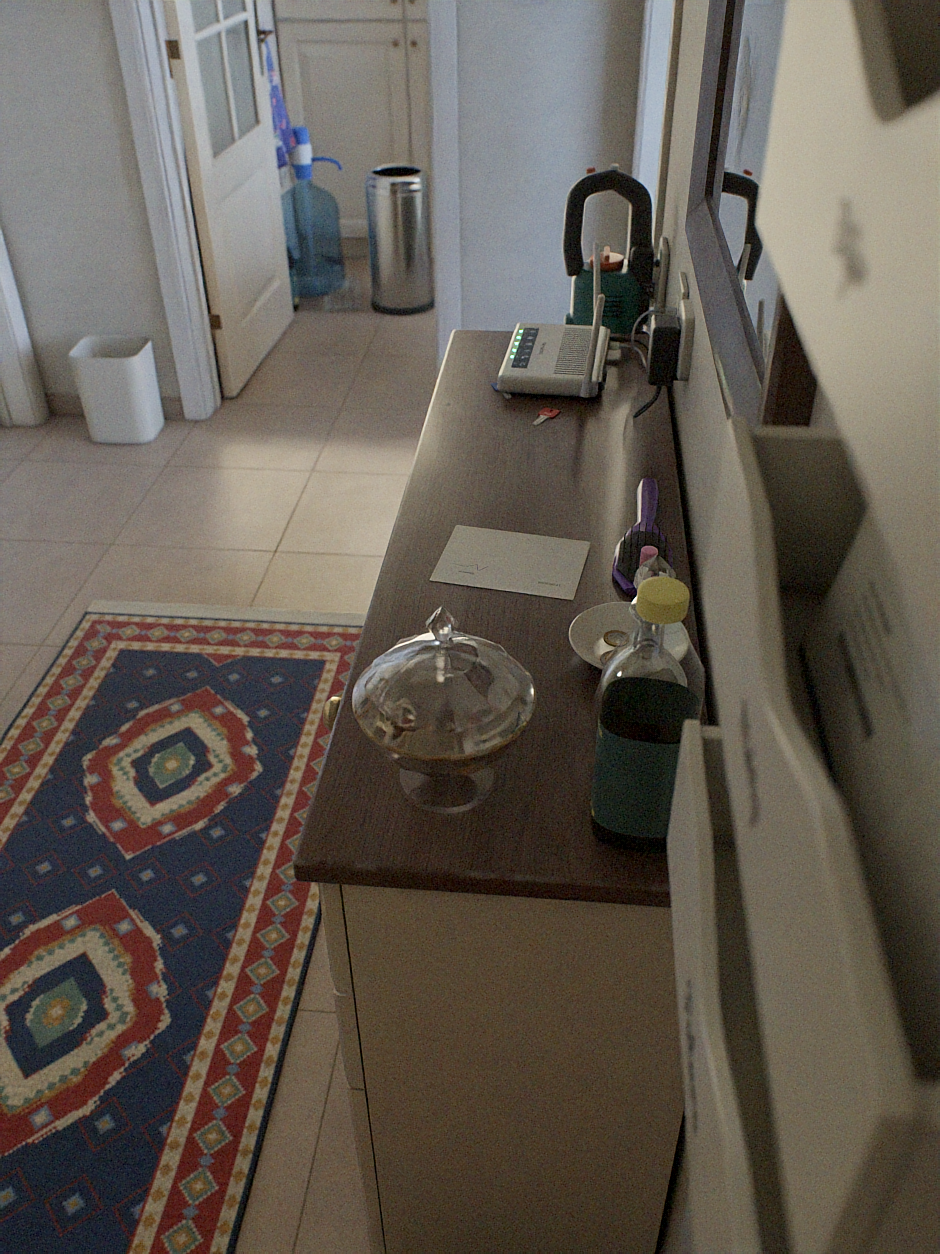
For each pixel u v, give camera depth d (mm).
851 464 437
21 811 2109
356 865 785
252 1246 1458
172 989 1778
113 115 3026
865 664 376
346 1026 922
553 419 1386
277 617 2632
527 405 1421
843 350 256
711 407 1074
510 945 832
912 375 203
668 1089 929
